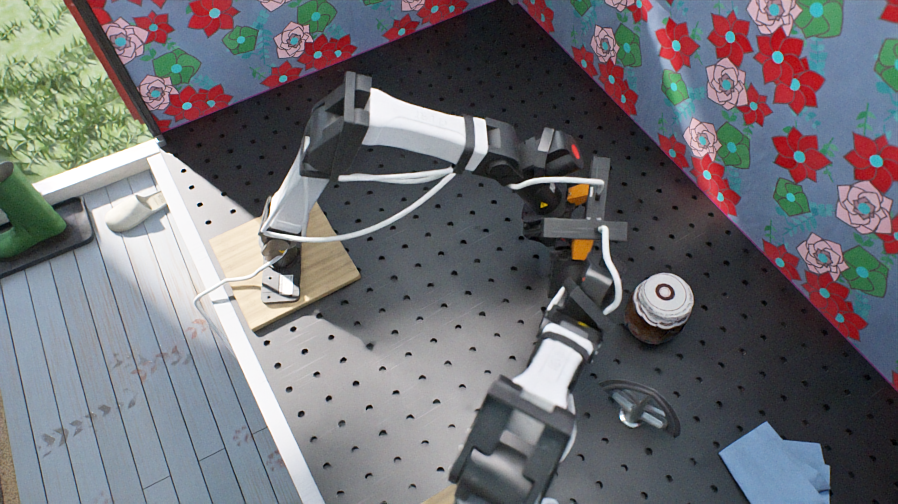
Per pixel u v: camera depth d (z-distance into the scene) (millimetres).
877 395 1100
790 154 1079
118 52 1193
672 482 1025
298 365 1121
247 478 1830
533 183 954
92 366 1998
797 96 1015
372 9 1434
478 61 1508
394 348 1138
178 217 1281
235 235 1240
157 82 1286
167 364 2003
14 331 2057
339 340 1145
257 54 1363
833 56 931
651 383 1109
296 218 1056
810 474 1011
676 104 1271
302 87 1461
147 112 1305
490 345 1142
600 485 1033
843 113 958
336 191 1312
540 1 1526
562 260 961
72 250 2212
